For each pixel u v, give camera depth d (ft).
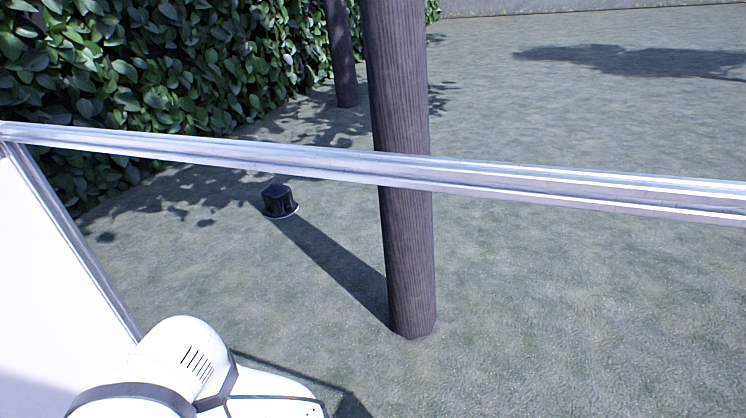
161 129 12.843
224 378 1.407
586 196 0.794
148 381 1.127
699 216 0.716
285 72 17.969
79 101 10.613
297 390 1.388
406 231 5.118
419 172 0.904
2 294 1.768
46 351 1.967
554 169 0.821
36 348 1.924
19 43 9.207
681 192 0.707
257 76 16.401
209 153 1.164
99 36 10.787
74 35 10.195
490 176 0.839
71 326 2.062
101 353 2.233
